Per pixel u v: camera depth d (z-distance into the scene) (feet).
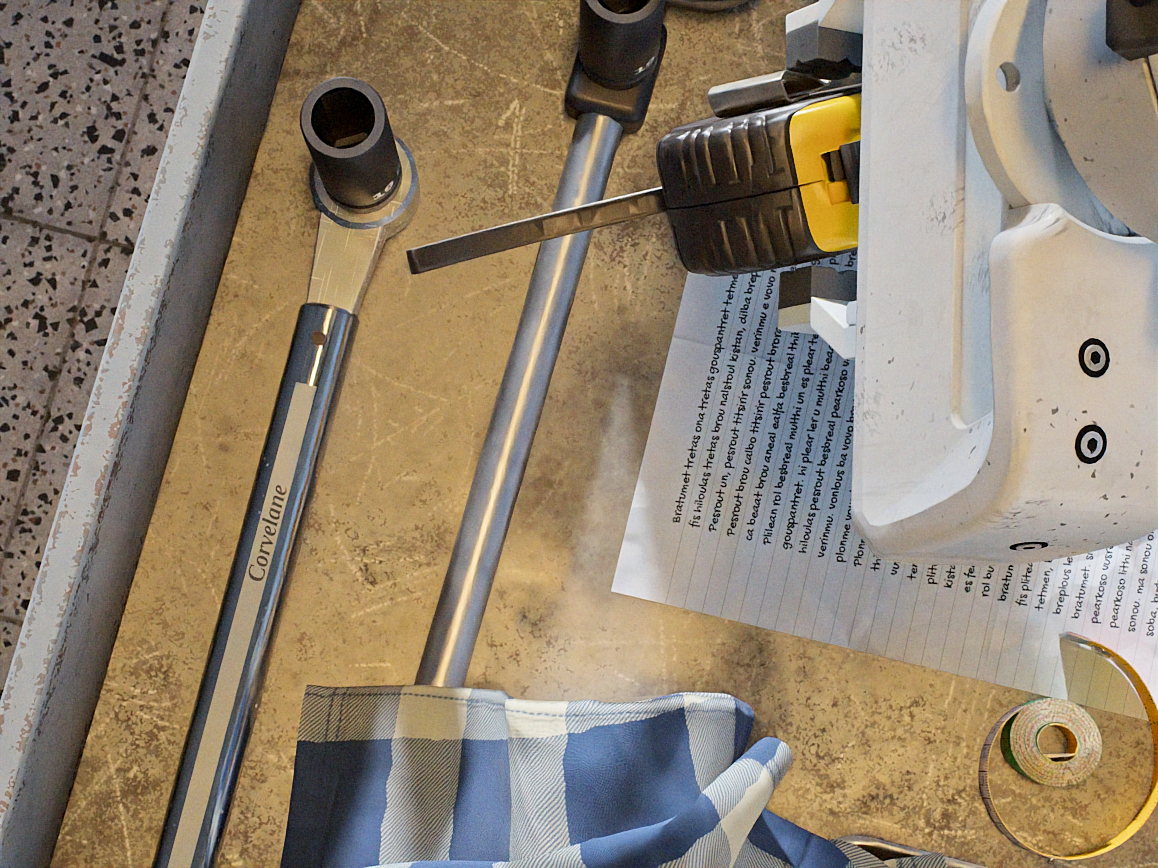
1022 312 1.539
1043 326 1.544
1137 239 1.592
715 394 2.920
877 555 1.713
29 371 5.781
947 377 1.651
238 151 2.840
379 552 2.888
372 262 2.875
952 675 2.869
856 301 1.799
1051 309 1.548
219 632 2.792
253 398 2.917
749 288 2.940
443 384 2.921
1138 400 1.579
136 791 2.842
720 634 2.875
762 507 2.898
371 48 2.987
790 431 2.913
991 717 2.861
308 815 2.827
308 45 2.987
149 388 2.688
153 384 2.704
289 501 2.808
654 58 2.846
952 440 1.640
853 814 2.842
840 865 2.726
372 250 2.870
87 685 2.768
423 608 2.878
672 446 2.909
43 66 5.901
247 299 2.936
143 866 2.829
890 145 1.731
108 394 2.618
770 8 2.997
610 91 2.898
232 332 2.929
